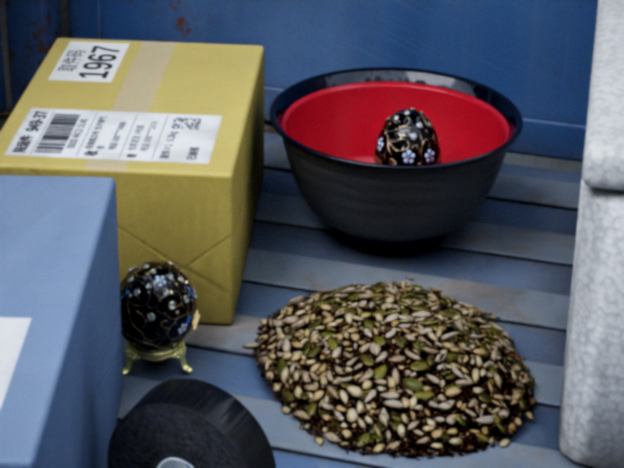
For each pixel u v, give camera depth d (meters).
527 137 1.215
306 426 0.878
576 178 1.202
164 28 1.266
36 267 0.761
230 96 1.052
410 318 0.938
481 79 1.207
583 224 0.799
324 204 1.046
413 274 1.050
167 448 0.753
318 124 1.130
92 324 0.775
